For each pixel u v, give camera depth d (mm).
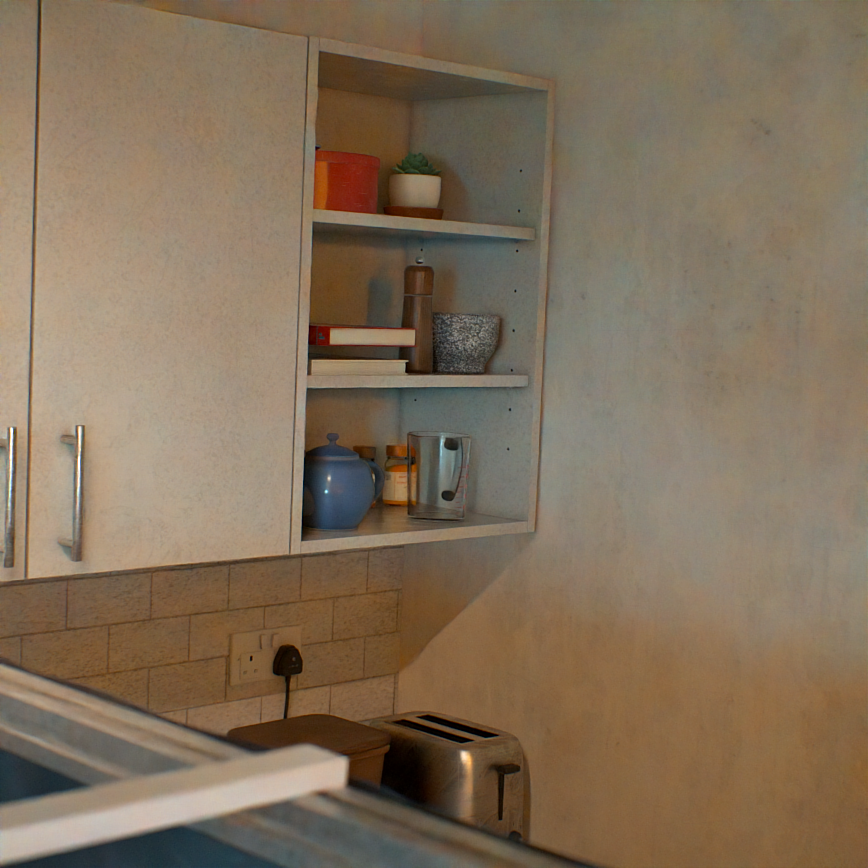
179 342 2213
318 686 2867
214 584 2695
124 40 2117
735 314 2467
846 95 2327
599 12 2638
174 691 2657
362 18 2822
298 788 922
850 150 2324
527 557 2773
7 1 2000
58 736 1104
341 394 2833
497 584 2823
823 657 2374
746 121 2446
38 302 2062
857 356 2324
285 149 2310
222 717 2728
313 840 921
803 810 2403
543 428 2741
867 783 2328
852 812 2346
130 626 2588
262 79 2272
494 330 2686
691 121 2516
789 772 2418
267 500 2339
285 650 2776
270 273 2309
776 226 2413
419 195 2639
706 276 2503
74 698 1122
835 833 2366
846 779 2351
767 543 2436
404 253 2906
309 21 2744
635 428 2605
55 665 2501
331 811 899
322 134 2757
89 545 2143
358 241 2831
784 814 2426
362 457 2780
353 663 2919
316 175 2434
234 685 2740
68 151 2074
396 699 2999
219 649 2713
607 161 2633
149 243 2168
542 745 2759
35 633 2472
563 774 2727
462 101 2802
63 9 2053
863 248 2313
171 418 2215
